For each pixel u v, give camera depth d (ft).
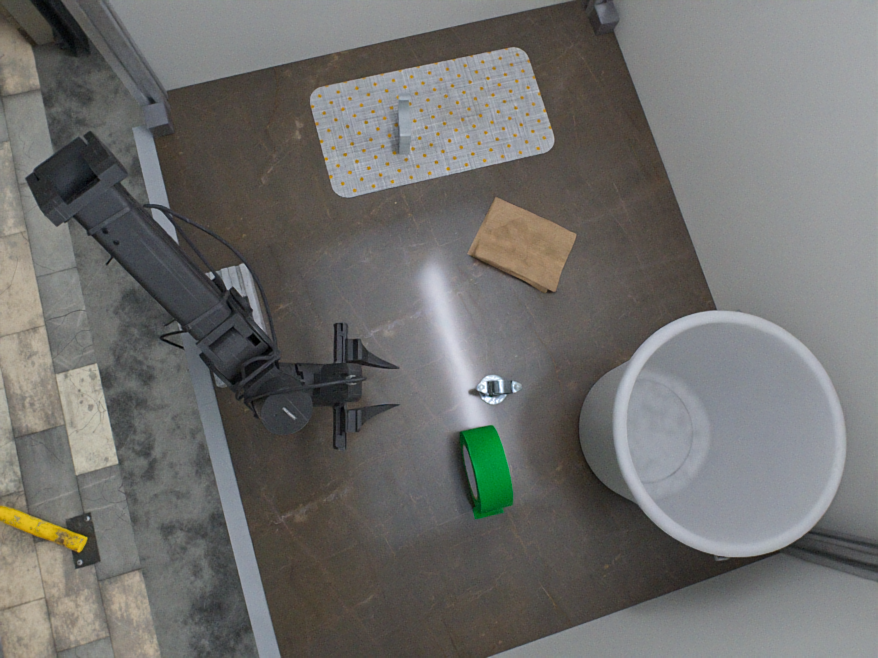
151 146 3.446
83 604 5.593
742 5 2.691
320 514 3.184
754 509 2.723
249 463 3.198
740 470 3.030
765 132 2.772
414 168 3.527
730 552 2.406
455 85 3.631
